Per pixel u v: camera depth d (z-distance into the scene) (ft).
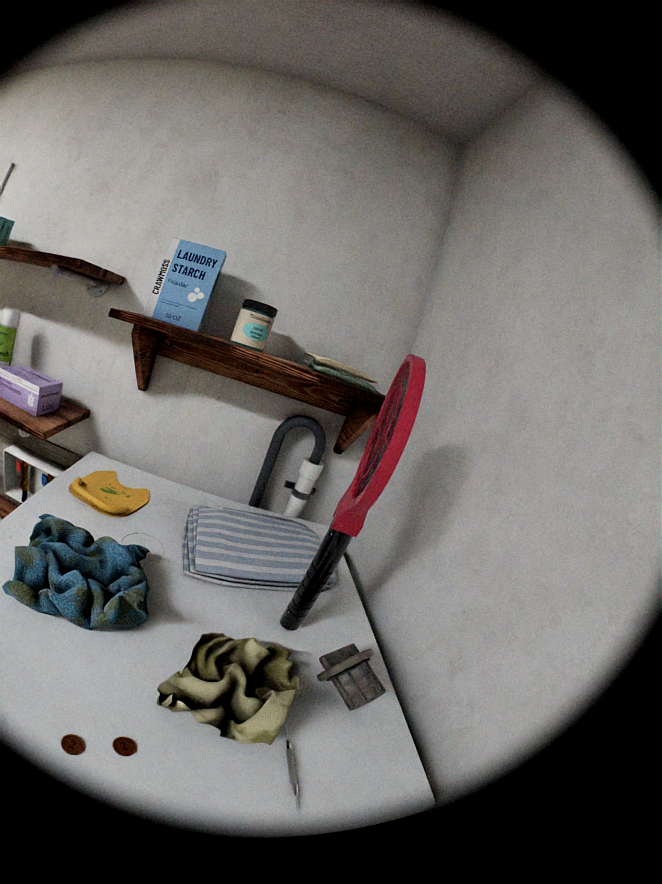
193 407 2.688
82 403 2.620
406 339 2.666
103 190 2.215
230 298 2.522
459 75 1.310
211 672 0.936
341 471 2.879
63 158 2.066
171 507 2.179
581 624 0.535
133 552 1.429
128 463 2.758
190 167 2.240
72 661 0.759
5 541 1.123
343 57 1.597
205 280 2.138
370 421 2.283
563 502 0.857
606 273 0.773
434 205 2.409
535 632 0.700
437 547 1.538
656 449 0.496
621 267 0.683
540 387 1.156
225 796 0.438
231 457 2.795
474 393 1.676
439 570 1.435
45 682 0.605
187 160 2.220
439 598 1.327
